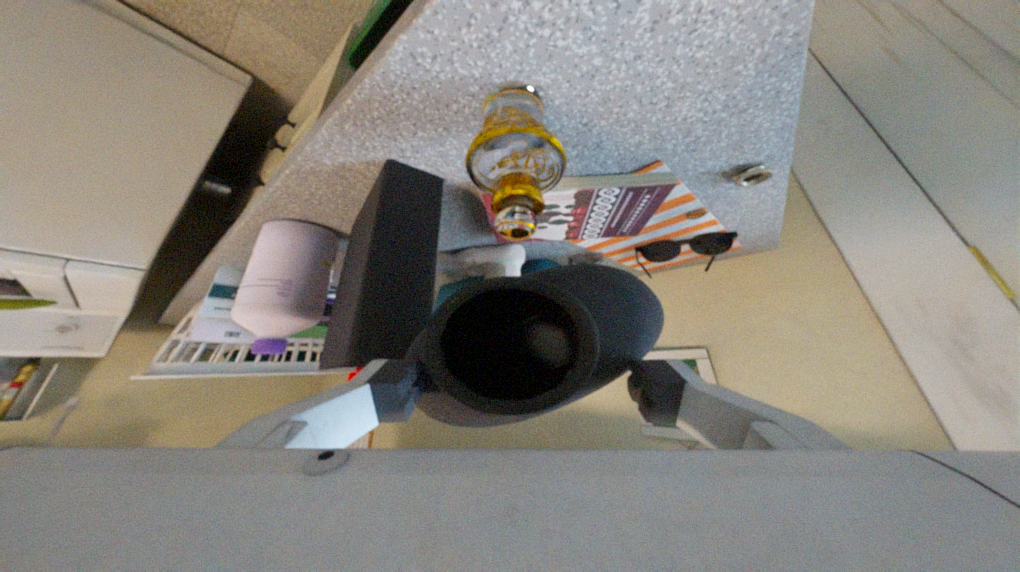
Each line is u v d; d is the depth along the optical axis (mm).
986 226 400
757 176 308
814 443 55
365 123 237
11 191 523
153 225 644
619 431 592
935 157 449
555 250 506
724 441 72
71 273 559
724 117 240
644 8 165
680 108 230
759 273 536
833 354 448
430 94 213
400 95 214
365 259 233
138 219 630
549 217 354
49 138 572
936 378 375
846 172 493
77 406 949
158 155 684
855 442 409
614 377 97
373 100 217
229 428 1193
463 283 640
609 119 239
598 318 94
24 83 569
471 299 77
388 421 85
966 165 428
